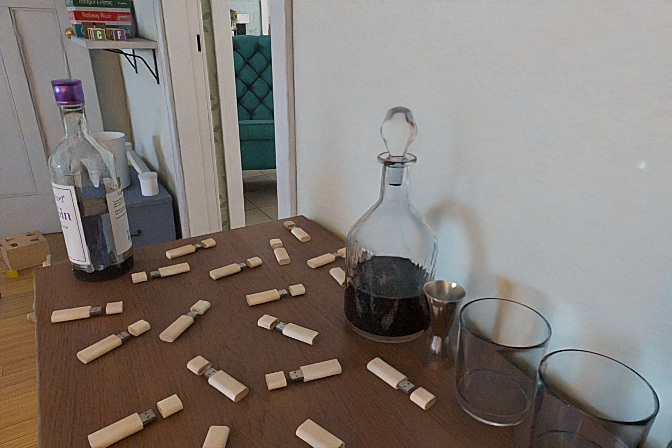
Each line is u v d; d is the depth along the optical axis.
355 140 0.758
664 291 0.400
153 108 2.127
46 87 2.489
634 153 0.399
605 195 0.426
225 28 1.872
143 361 0.527
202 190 1.925
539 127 0.470
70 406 0.467
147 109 2.255
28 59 2.418
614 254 0.430
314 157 0.890
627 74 0.393
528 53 0.465
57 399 0.476
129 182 2.116
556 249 0.479
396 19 0.620
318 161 0.879
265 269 0.724
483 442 0.430
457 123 0.562
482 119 0.529
